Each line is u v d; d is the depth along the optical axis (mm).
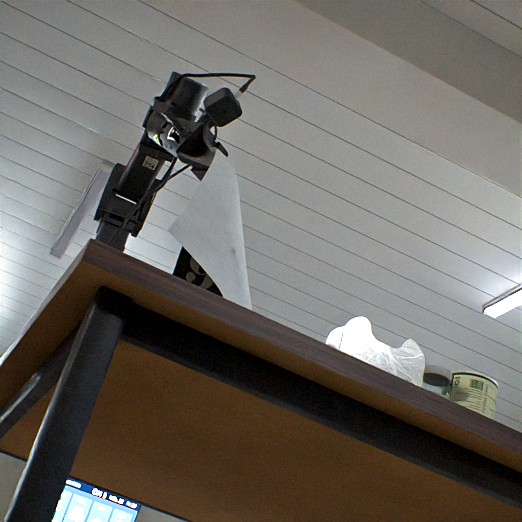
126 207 1723
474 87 3348
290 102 4062
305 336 1095
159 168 1646
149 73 4134
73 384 991
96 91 4342
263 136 4317
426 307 5298
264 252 5224
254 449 1283
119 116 4465
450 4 3377
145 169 1658
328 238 4931
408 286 5149
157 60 4045
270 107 4126
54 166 4998
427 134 3557
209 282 1157
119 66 4144
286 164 4460
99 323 1029
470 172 4166
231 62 3936
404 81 3342
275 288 5555
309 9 3161
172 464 1442
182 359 1069
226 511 1602
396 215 4595
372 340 1196
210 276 1118
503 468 1206
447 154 3629
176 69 4064
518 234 4478
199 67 4017
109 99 4370
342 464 1245
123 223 1652
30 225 5644
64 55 4175
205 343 1087
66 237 5546
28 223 5629
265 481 1397
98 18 3910
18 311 6843
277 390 1105
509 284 4877
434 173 4236
